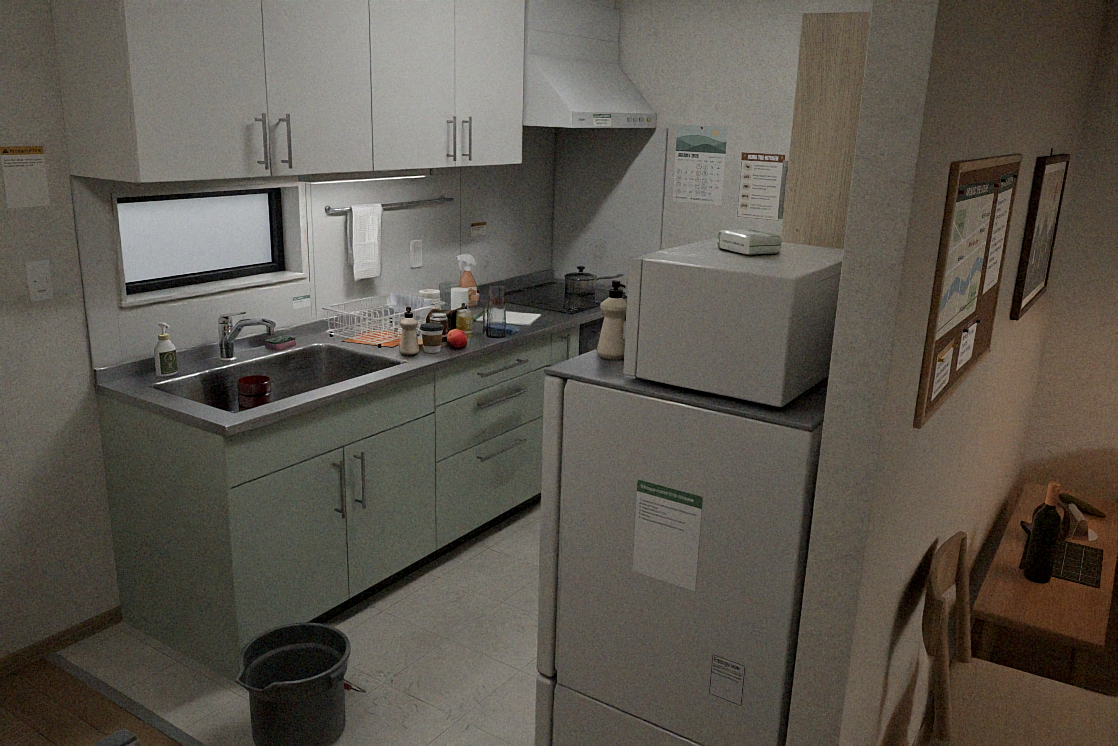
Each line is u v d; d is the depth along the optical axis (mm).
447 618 3242
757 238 1897
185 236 3243
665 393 1837
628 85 4404
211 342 3255
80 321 2849
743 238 1898
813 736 1756
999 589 2712
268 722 2493
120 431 2898
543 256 4891
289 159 2919
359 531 3148
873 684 1917
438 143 3543
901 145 1440
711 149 4329
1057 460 3794
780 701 1839
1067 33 2618
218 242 3359
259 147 2865
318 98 3022
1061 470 3794
